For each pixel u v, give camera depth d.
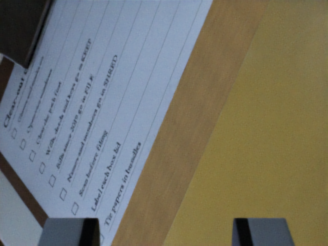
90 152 0.441
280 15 0.150
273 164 0.145
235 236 0.107
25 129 0.512
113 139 0.424
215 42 0.166
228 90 0.159
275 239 0.101
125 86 0.423
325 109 0.137
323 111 0.137
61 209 0.456
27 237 0.492
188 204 0.163
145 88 0.407
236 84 0.157
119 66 0.432
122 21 0.438
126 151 0.411
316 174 0.136
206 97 0.165
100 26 0.457
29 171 0.497
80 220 0.107
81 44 0.472
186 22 0.388
